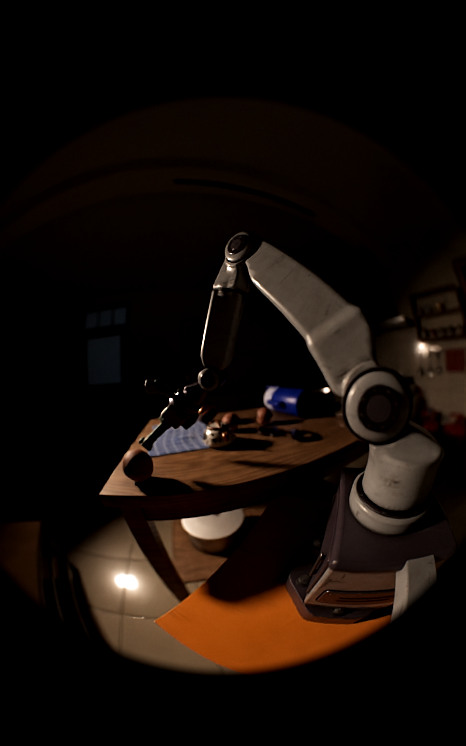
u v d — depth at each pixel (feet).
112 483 0.938
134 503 0.840
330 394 2.795
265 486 1.061
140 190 1.921
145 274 6.927
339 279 7.092
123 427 8.584
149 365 6.905
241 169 1.850
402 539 0.171
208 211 3.682
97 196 1.574
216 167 1.710
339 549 0.282
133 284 7.581
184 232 4.593
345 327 0.456
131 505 0.834
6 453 3.677
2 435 4.547
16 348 6.052
